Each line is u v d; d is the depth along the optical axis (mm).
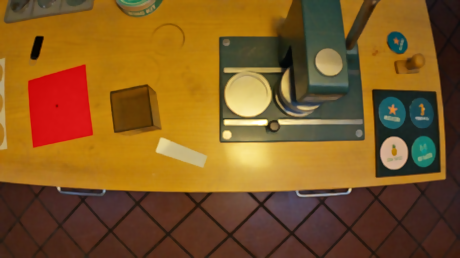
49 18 694
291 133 648
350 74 653
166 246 1466
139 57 681
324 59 416
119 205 1488
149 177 653
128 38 686
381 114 660
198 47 682
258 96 634
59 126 660
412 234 1464
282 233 1473
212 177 653
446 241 1454
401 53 677
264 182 651
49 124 659
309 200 1490
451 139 1518
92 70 678
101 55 682
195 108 668
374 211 1481
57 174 653
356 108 653
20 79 677
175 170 654
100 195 734
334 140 647
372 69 677
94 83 675
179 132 663
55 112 662
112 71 677
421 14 694
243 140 647
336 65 415
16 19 680
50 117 661
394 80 675
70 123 660
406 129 658
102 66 679
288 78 560
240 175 653
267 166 655
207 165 655
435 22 1595
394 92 667
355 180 651
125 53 682
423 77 676
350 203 1486
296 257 1459
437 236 1459
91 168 654
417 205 1481
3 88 674
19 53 685
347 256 1456
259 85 636
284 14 691
